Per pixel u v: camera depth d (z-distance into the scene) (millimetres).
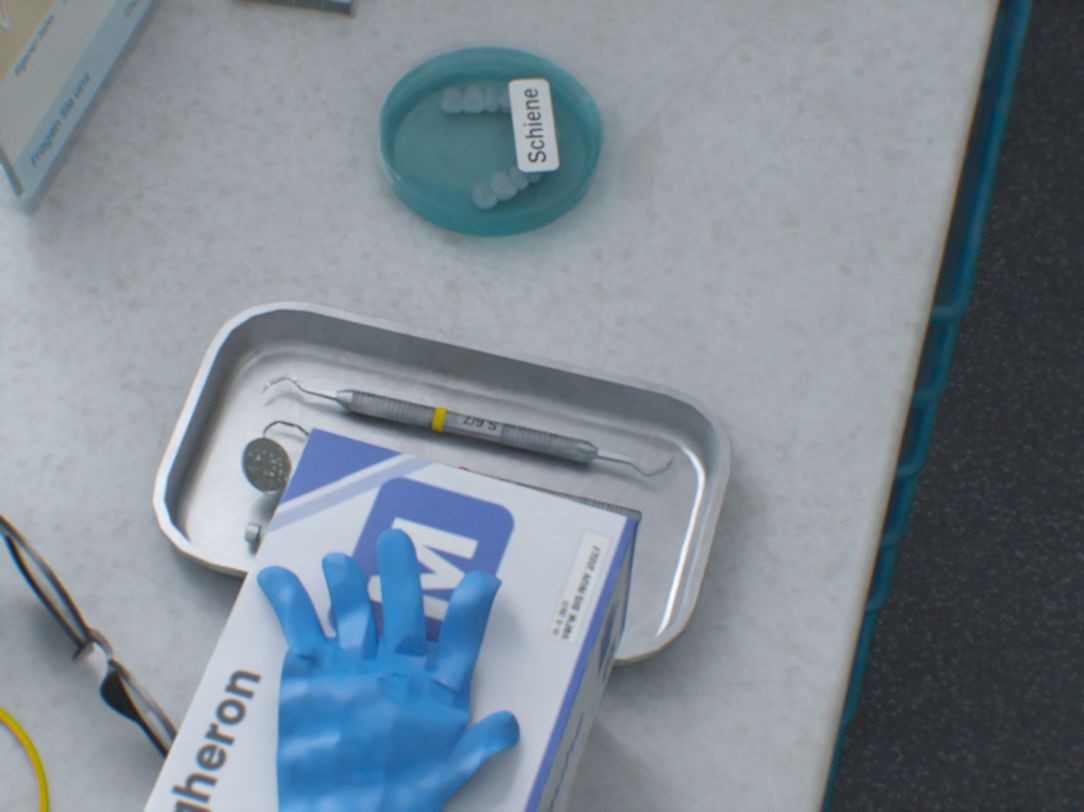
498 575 946
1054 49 2439
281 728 899
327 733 897
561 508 961
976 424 2210
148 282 1200
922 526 2155
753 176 1241
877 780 2029
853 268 1213
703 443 1149
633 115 1260
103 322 1187
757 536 1133
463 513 959
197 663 1094
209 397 1152
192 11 1289
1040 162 2365
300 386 1161
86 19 1234
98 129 1248
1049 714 2063
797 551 1130
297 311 1167
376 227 1220
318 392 1159
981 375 2237
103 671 1091
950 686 2075
